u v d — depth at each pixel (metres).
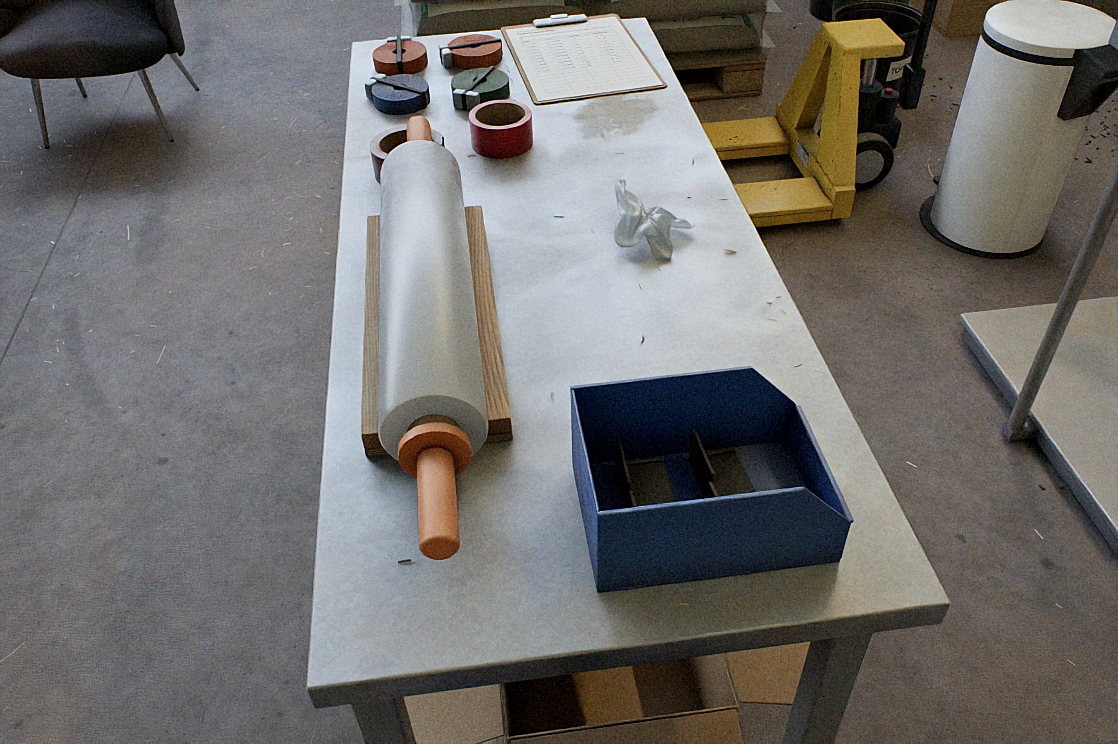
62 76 2.969
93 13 2.985
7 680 1.711
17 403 2.261
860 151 2.730
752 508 0.767
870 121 2.728
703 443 0.927
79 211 2.898
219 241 2.750
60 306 2.542
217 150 3.156
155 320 2.482
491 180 1.340
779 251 2.619
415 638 0.793
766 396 0.894
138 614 1.806
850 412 0.973
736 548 0.801
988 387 2.190
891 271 2.534
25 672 1.722
